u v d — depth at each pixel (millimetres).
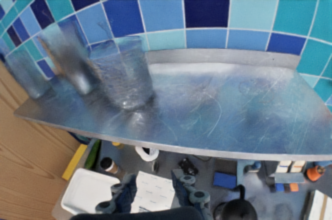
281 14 195
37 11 284
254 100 204
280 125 160
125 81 313
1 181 473
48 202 791
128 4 260
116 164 633
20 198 576
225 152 152
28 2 256
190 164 560
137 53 347
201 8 239
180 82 273
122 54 359
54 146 908
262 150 141
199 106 214
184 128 187
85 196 518
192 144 166
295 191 389
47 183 813
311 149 123
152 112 220
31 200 654
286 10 184
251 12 215
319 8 144
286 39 228
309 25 182
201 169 558
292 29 207
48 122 248
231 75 268
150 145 183
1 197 445
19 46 412
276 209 369
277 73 254
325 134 130
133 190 118
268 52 255
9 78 548
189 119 197
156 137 183
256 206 400
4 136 533
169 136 181
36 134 758
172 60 342
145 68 348
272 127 161
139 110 228
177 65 333
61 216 448
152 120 207
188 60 331
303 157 125
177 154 631
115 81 323
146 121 207
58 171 930
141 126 201
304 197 358
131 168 608
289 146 135
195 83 263
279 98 198
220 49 287
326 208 264
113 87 302
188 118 199
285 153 131
